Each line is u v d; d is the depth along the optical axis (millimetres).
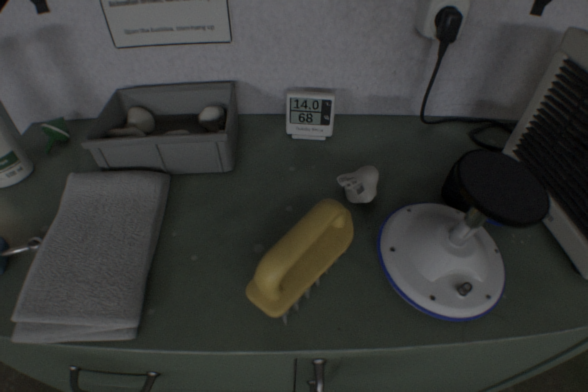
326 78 542
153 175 430
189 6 441
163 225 406
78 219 380
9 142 417
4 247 356
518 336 313
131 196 408
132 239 366
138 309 313
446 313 300
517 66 521
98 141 406
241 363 375
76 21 441
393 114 601
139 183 416
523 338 314
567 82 335
